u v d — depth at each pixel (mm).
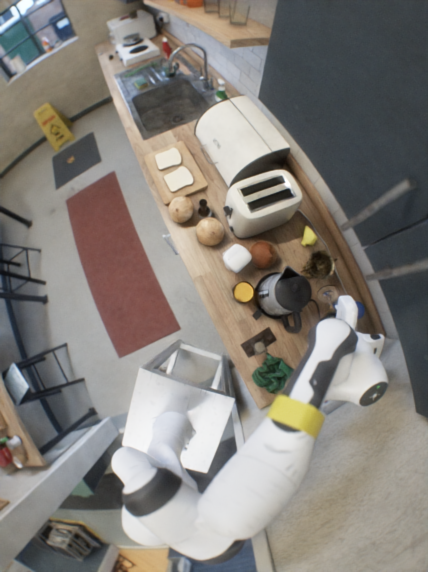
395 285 319
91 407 1635
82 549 986
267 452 244
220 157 857
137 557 1347
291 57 233
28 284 1721
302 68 235
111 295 1748
